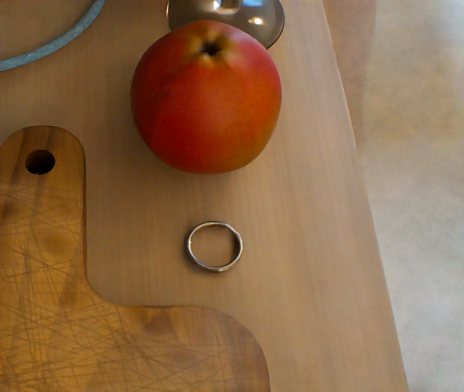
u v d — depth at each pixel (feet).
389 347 1.192
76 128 1.402
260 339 1.198
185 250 1.278
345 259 1.272
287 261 1.270
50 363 1.113
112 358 1.119
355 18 5.654
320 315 1.220
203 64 1.190
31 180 1.275
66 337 1.134
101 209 1.316
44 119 1.412
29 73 1.467
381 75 5.378
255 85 1.209
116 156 1.372
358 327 1.210
